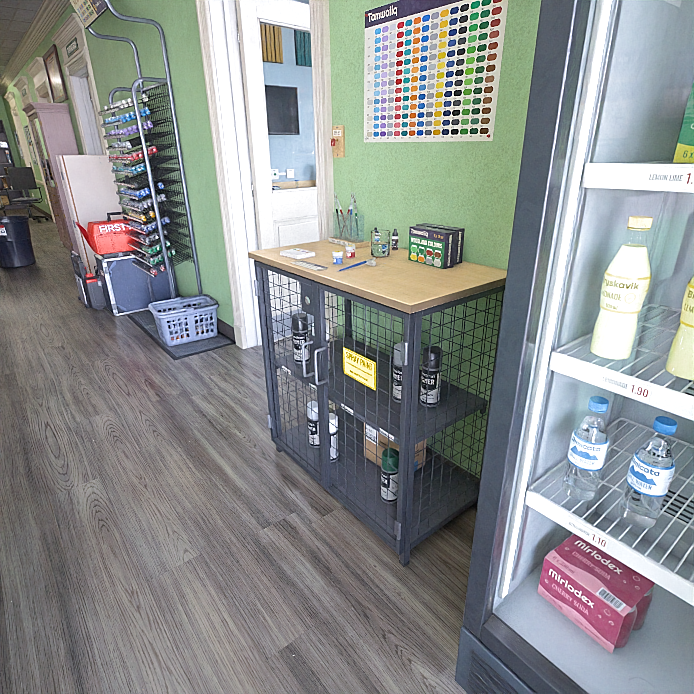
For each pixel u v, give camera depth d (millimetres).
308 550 1573
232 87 2601
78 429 2286
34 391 2660
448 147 1478
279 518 1712
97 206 4649
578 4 564
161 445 2151
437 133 1495
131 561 1542
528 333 740
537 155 646
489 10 1257
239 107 2670
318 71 1847
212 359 3036
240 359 3030
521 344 746
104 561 1543
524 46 1211
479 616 1009
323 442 1666
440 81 1436
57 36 4881
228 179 2761
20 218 5750
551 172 640
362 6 1606
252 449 2112
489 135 1350
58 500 1819
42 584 1464
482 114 1353
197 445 2147
